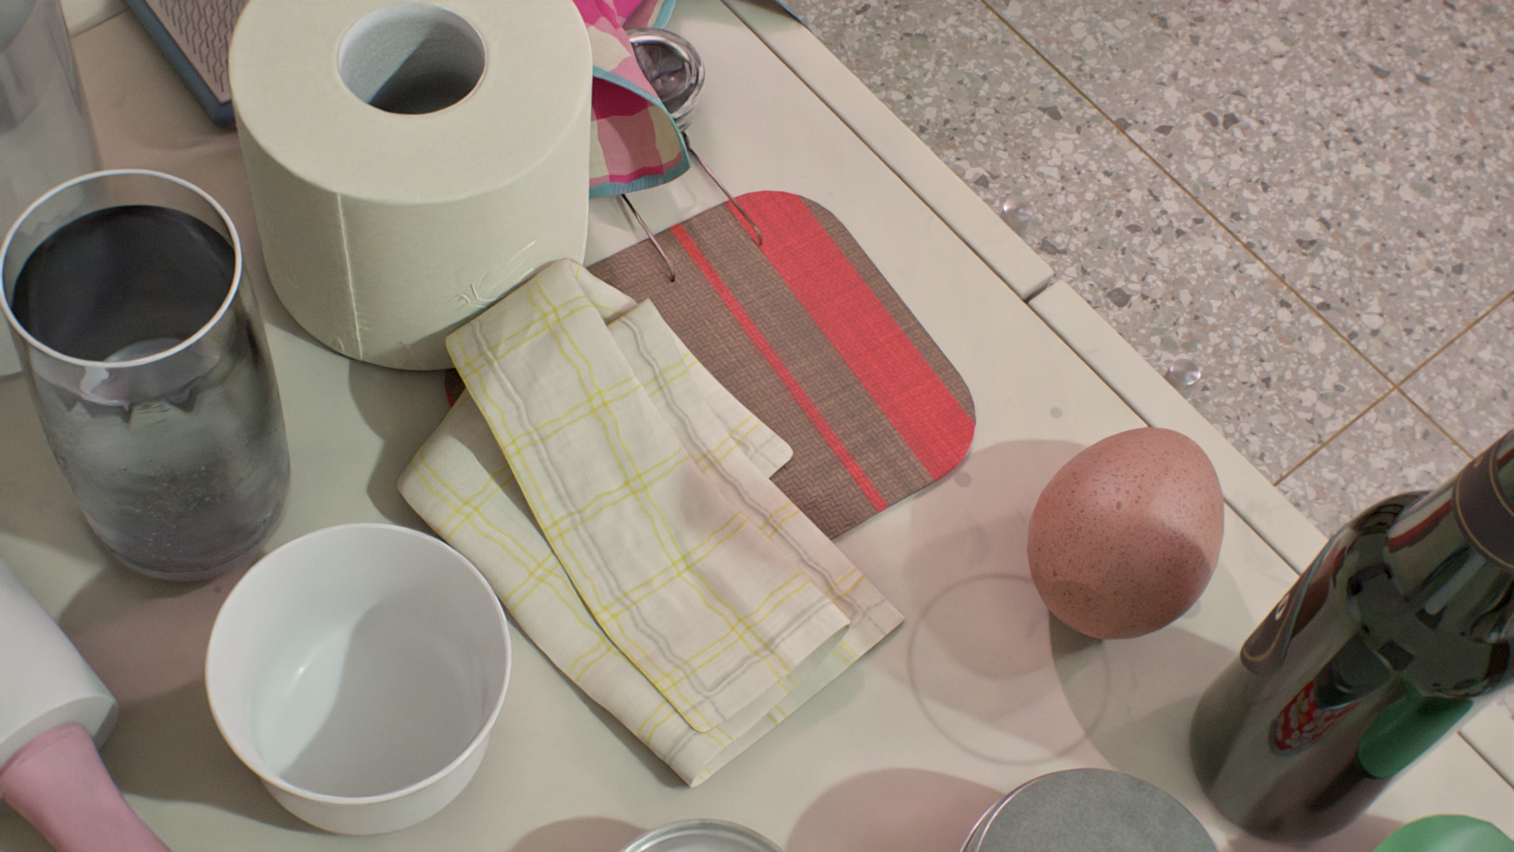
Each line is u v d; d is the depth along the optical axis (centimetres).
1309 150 175.9
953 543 65.5
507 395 61.3
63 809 54.8
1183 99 177.3
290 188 59.3
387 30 62.9
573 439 62.3
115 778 58.9
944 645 63.7
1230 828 61.6
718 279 69.4
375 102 65.4
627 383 62.3
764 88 74.0
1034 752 62.2
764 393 67.4
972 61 177.1
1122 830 55.3
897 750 61.8
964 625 64.1
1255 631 58.1
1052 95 176.1
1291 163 175.0
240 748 53.3
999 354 69.3
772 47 75.3
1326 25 183.3
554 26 62.1
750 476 65.5
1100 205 170.7
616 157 69.8
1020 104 175.2
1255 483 68.0
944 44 177.7
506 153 59.5
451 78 65.0
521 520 62.8
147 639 61.1
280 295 66.8
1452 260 171.5
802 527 64.9
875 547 65.1
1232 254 169.5
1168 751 62.7
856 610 63.8
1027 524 66.1
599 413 62.3
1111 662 64.0
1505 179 176.5
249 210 69.1
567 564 62.5
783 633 61.9
